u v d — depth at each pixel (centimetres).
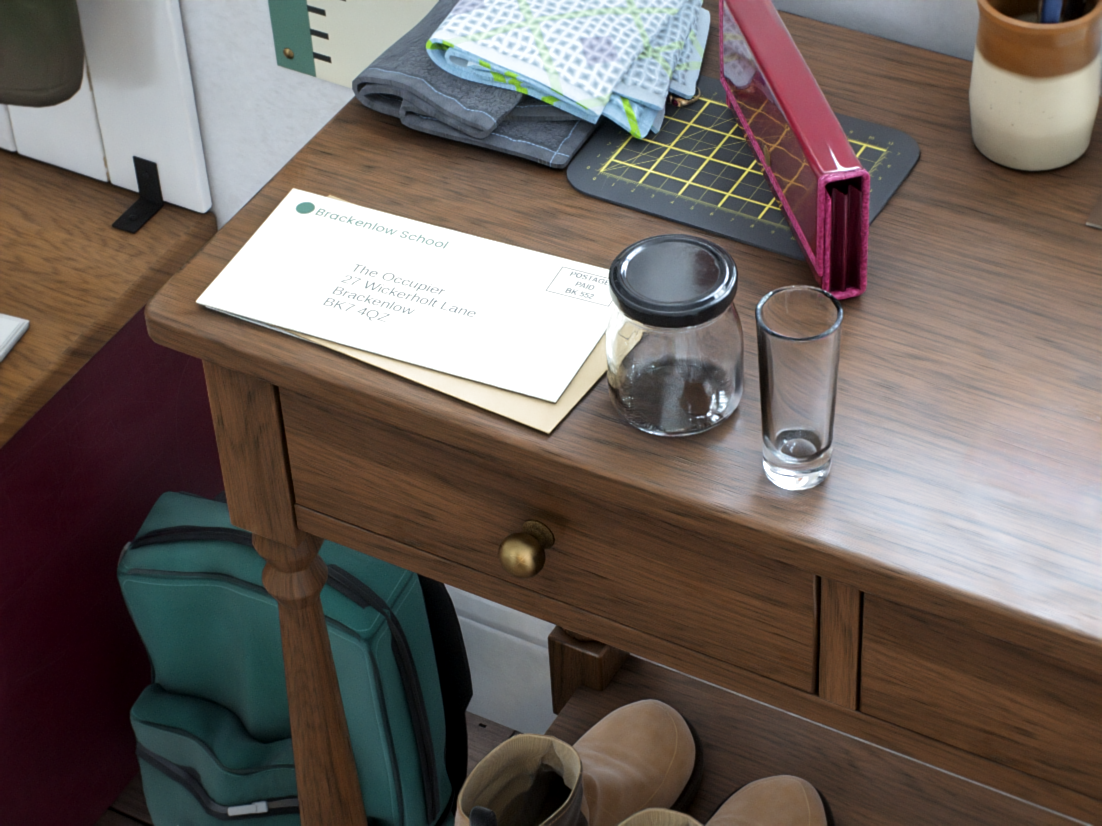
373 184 162.8
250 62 205.2
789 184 153.4
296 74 203.5
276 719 212.9
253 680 211.1
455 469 153.5
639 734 207.8
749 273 155.1
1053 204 158.3
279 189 162.9
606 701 217.2
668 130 165.0
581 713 216.4
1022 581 136.5
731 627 150.0
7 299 210.7
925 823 206.7
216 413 161.1
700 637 151.8
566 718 216.1
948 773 213.7
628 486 143.6
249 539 205.0
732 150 163.2
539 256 156.3
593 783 198.2
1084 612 134.8
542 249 157.6
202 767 214.3
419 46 167.5
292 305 154.2
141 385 217.8
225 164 213.8
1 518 206.1
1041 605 135.3
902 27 173.1
